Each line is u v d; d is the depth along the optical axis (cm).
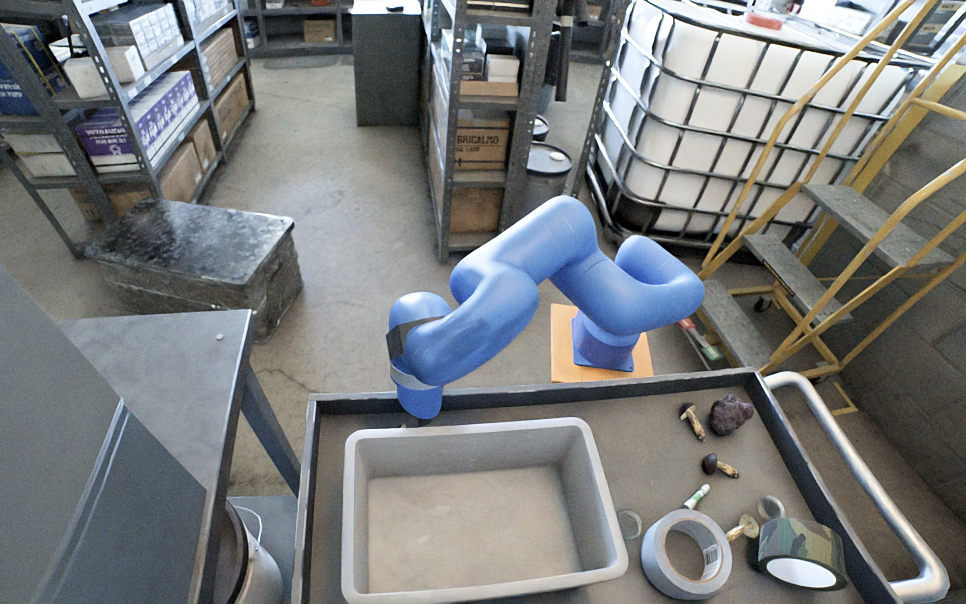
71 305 175.1
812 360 191.6
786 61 163.2
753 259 244.2
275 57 431.8
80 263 194.3
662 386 71.8
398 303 52.7
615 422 69.3
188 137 222.6
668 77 175.0
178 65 223.0
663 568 49.5
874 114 171.0
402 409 66.8
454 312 48.4
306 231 224.5
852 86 163.1
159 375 57.1
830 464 153.1
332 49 440.7
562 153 210.3
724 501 60.5
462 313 47.7
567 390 68.4
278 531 106.1
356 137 302.9
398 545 53.2
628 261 74.9
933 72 127.3
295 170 266.5
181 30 210.4
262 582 80.9
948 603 95.8
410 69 290.7
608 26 463.5
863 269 171.8
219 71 256.5
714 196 209.7
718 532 52.9
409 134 311.3
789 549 48.0
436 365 47.4
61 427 25.7
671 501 60.3
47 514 24.0
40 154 163.6
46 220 216.0
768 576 52.7
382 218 237.0
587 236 54.5
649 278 72.0
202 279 148.5
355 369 168.6
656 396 73.3
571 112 370.3
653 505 59.8
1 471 21.4
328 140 297.4
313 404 62.1
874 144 146.1
